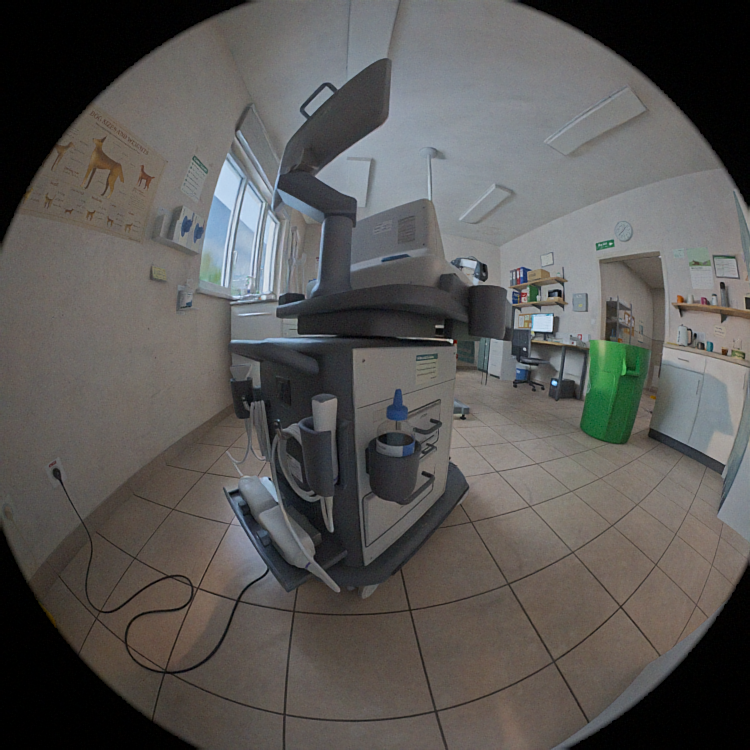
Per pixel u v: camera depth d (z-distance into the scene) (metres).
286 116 1.012
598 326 2.106
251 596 0.378
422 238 0.433
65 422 0.245
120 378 0.562
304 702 0.124
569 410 2.038
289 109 0.926
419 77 0.635
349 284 0.460
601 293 1.975
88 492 0.295
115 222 0.321
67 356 0.258
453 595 0.438
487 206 2.617
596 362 1.321
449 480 0.757
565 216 2.199
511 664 0.192
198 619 0.240
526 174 1.658
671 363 0.901
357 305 0.369
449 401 0.602
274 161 1.539
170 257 0.773
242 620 0.296
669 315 1.010
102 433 0.437
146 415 0.734
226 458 1.040
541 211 2.361
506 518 0.722
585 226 1.900
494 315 0.380
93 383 0.402
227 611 0.304
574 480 0.877
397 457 0.307
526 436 1.460
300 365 0.310
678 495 0.427
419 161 1.889
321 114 0.285
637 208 0.953
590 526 0.557
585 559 0.424
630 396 1.059
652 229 0.883
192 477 0.815
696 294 0.591
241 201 1.416
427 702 0.140
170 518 0.536
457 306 0.382
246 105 0.663
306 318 0.516
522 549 0.558
